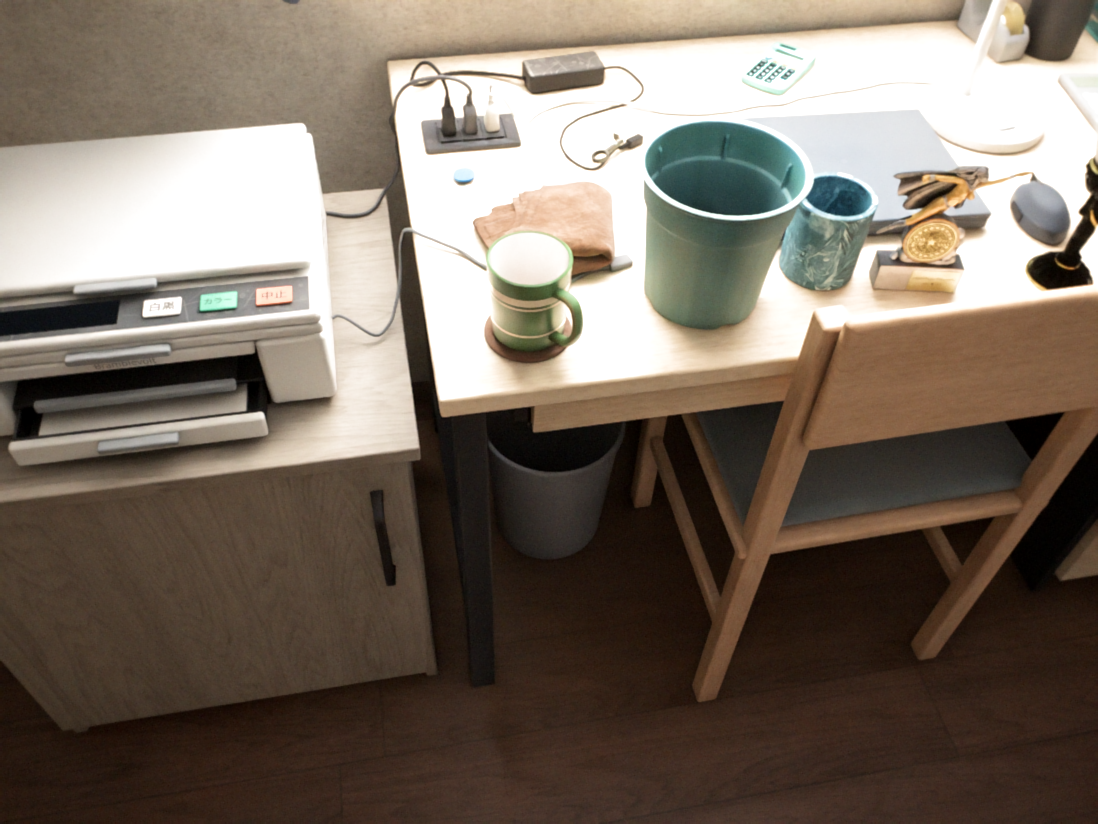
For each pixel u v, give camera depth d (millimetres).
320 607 1246
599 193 1092
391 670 1414
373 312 1161
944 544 1434
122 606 1161
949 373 927
